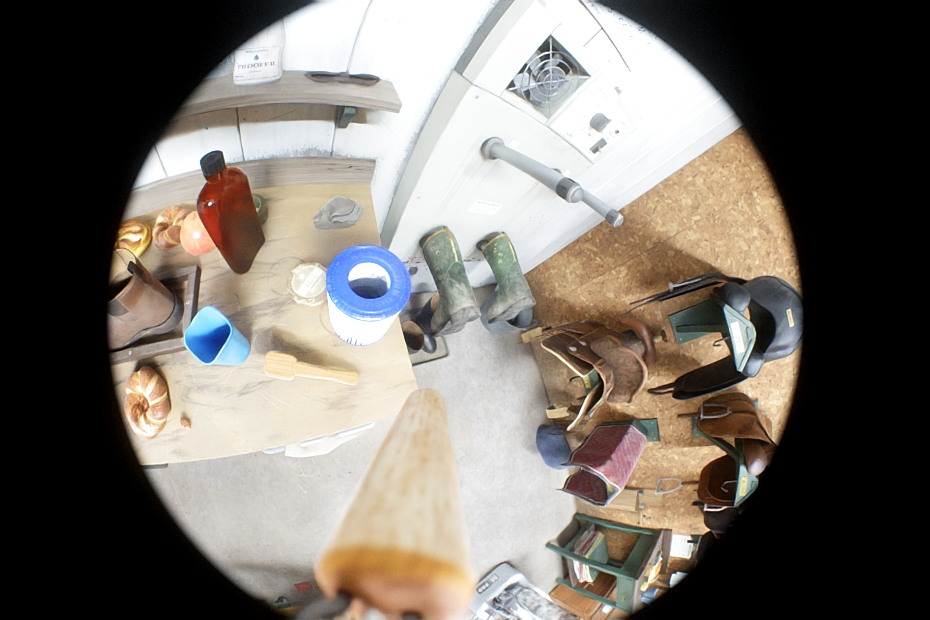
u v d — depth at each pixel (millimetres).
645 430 940
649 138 451
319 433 269
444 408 85
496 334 1624
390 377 354
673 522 659
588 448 968
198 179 206
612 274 1112
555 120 320
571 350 819
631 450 824
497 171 452
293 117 239
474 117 297
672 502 718
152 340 151
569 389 1484
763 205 295
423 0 110
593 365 724
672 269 803
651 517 817
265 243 310
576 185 253
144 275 106
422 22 150
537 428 1516
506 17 129
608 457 799
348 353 334
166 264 187
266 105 188
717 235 555
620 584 534
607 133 352
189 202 226
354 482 868
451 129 314
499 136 350
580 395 1405
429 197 483
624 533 967
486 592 728
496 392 1454
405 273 274
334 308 245
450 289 538
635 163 593
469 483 1136
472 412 1320
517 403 1506
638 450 819
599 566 720
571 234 1177
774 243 294
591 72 199
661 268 855
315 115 258
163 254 184
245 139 220
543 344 901
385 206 590
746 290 304
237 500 525
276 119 224
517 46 165
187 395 173
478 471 1191
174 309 174
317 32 113
